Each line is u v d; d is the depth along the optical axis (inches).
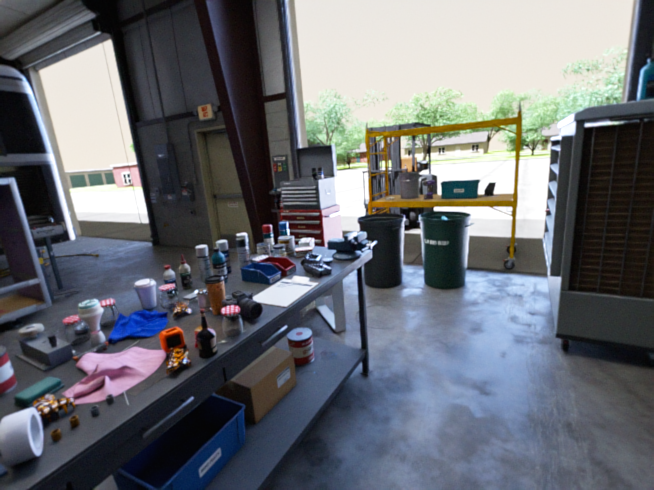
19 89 222.74
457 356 100.79
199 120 226.68
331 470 67.26
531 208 316.46
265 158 210.74
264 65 203.02
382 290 153.99
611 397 80.25
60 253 285.50
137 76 258.65
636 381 84.78
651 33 116.71
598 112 79.79
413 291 150.15
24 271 155.71
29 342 48.38
